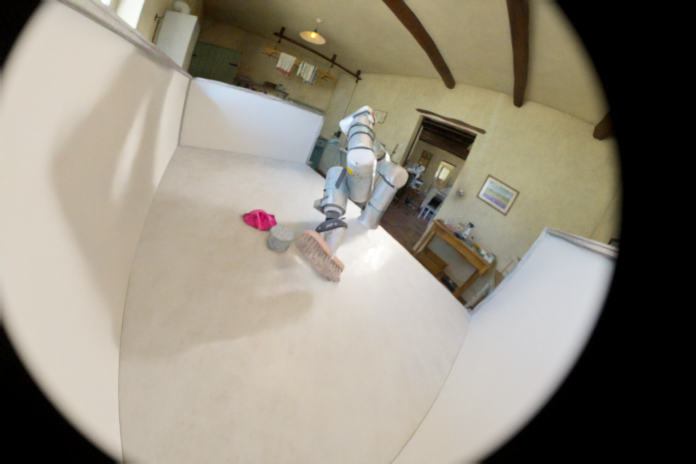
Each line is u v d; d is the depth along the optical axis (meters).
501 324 0.286
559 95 0.566
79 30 0.069
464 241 1.527
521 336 0.173
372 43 1.963
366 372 0.318
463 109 1.737
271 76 3.435
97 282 0.179
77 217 0.146
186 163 1.032
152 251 0.435
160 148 0.681
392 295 0.610
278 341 0.358
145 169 0.493
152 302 0.312
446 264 1.820
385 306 0.550
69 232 0.126
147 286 0.339
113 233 0.265
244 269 0.532
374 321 0.481
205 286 0.424
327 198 0.650
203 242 0.562
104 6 0.074
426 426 0.162
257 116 1.468
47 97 0.066
